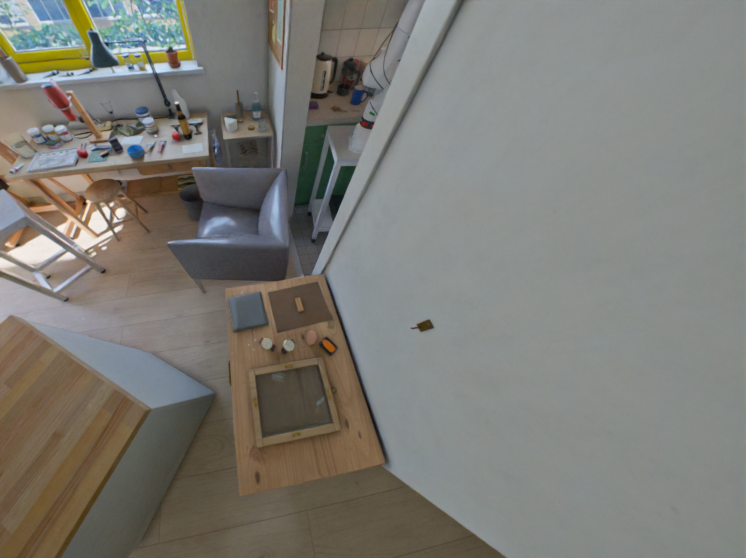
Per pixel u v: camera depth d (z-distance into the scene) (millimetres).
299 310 863
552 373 247
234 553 1044
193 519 1104
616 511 208
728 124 136
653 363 178
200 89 1643
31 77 1460
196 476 1190
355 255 682
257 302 890
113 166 1414
